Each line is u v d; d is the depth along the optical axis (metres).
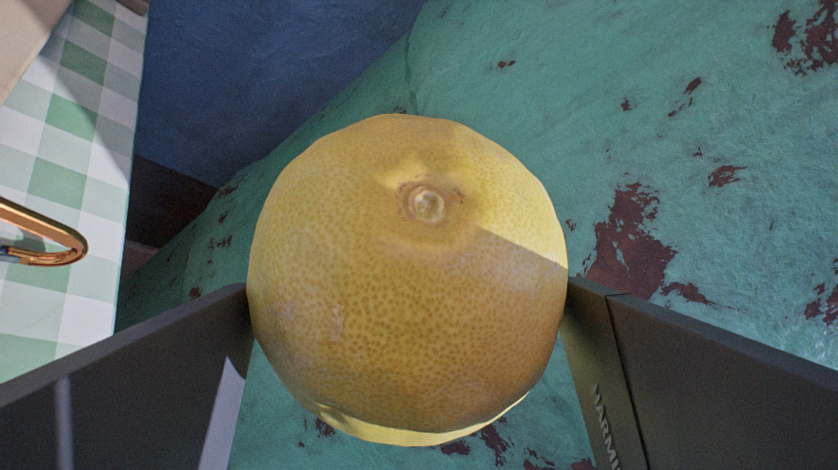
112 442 0.053
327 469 0.361
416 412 0.081
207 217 0.496
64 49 0.329
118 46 0.366
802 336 0.236
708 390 0.055
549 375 0.282
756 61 0.230
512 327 0.079
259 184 0.460
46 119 0.294
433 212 0.078
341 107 0.426
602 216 0.262
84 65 0.335
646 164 0.251
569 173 0.271
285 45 0.637
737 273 0.239
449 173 0.079
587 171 0.266
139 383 0.059
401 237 0.074
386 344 0.075
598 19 0.275
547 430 0.293
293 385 0.087
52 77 0.312
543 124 0.281
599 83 0.267
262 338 0.088
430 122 0.088
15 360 0.225
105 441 0.052
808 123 0.221
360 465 0.349
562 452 0.295
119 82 0.350
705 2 0.244
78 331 0.250
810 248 0.226
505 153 0.090
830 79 0.216
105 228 0.288
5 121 0.275
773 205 0.228
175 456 0.068
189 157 0.751
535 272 0.081
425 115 0.330
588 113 0.268
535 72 0.291
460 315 0.075
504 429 0.303
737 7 0.236
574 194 0.269
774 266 0.232
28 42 0.291
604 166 0.262
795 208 0.225
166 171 0.763
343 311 0.075
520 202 0.083
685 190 0.244
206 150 0.747
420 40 0.364
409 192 0.078
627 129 0.257
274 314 0.082
